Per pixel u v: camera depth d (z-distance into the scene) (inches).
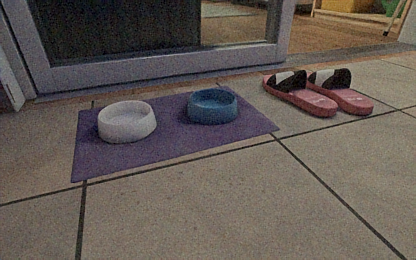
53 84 28.82
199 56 33.55
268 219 13.92
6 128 22.80
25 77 27.07
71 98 28.58
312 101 24.83
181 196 15.48
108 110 22.84
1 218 14.05
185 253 12.22
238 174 17.18
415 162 18.06
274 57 37.96
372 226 13.43
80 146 20.07
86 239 12.90
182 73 33.96
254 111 25.10
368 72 35.53
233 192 15.73
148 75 32.39
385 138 20.83
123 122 22.91
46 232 13.25
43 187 16.20
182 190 15.92
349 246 12.42
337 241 12.67
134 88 30.98
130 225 13.65
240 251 12.28
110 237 13.00
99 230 13.37
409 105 26.18
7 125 23.28
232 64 36.00
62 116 24.73
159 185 16.32
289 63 39.00
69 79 29.17
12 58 25.74
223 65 35.56
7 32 24.47
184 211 14.47
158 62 31.97
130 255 12.14
